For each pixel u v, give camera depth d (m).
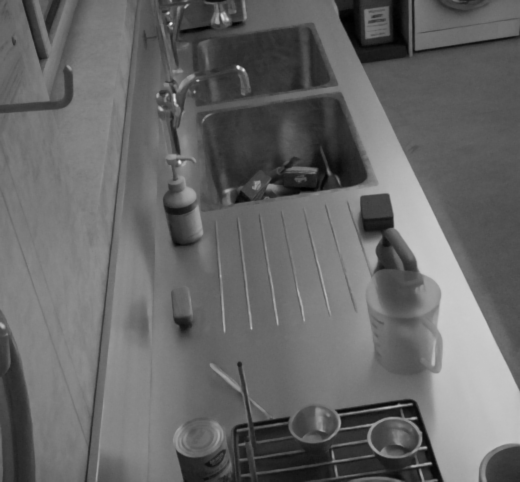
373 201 1.796
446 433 1.292
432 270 1.628
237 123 2.345
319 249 1.730
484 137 3.854
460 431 1.292
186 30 2.881
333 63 2.502
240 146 2.381
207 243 1.797
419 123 4.040
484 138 3.846
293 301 1.601
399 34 4.801
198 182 2.016
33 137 0.943
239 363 1.176
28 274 0.841
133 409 1.251
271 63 2.846
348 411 1.332
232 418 1.371
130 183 1.573
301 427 1.277
